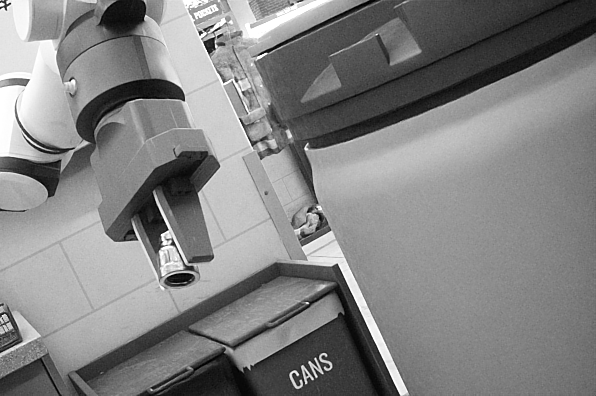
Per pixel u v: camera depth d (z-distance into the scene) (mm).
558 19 1656
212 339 2197
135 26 698
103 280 2372
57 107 842
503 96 1680
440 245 1772
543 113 1660
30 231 2315
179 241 629
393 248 1854
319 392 2149
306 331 2140
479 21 1647
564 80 1670
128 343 2358
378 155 1815
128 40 687
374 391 2209
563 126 1656
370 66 1734
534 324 1725
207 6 7096
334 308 2172
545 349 1728
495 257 1722
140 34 696
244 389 2181
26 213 2316
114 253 2389
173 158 624
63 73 701
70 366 2317
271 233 2552
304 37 1888
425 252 1798
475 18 1647
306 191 7329
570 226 1674
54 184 920
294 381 2126
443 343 1855
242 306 2352
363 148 1838
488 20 1645
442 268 1786
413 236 1804
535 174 1670
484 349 1791
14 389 1713
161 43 712
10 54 2327
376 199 1835
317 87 1865
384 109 1755
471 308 1778
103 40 684
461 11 1649
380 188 1818
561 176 1664
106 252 2382
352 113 1805
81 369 2307
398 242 1837
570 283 1689
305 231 6497
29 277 2303
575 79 1669
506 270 1720
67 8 710
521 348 1748
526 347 1743
